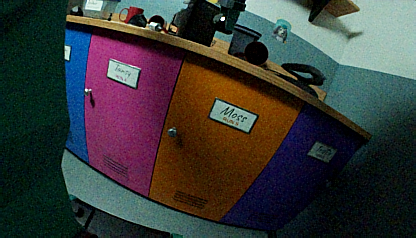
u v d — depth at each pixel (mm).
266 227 724
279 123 488
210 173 597
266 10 741
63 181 86
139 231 473
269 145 521
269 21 764
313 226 522
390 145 320
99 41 457
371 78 487
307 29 738
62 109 54
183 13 537
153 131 559
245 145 532
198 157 574
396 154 283
